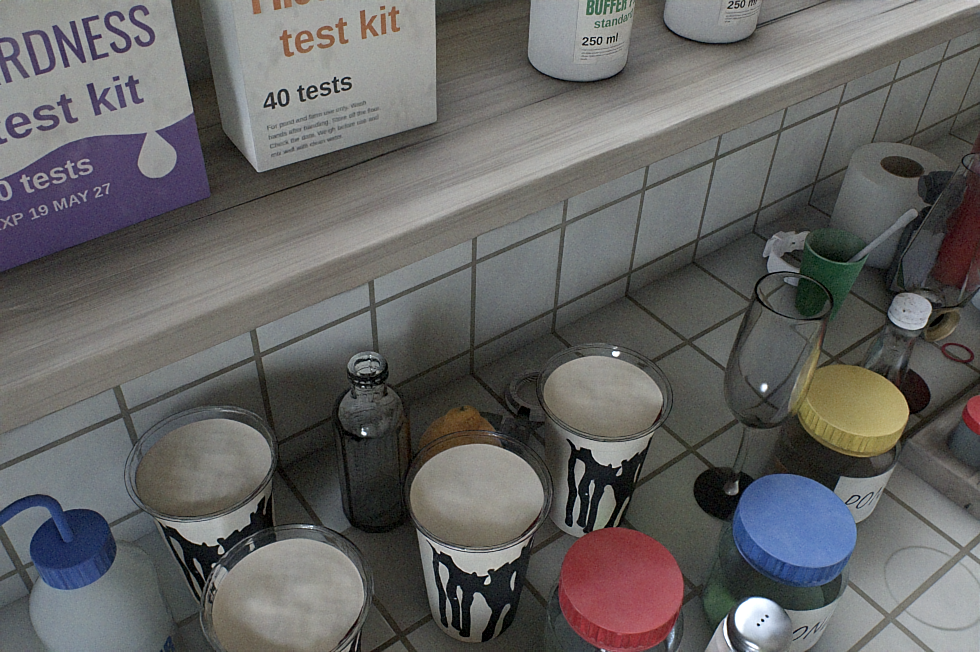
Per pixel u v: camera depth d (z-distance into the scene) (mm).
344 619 517
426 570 608
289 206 435
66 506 641
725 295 949
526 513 576
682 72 555
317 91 448
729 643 547
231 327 390
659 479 762
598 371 675
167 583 675
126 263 399
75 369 354
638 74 551
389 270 430
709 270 981
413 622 656
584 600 545
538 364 863
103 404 612
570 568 562
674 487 756
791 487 614
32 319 369
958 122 1221
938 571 700
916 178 948
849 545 580
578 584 553
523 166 468
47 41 353
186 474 591
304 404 735
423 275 737
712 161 905
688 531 723
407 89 476
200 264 400
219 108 476
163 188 420
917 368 872
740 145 920
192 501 575
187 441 614
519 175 461
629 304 934
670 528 724
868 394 683
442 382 833
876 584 690
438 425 714
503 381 845
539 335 887
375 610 663
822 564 569
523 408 807
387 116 479
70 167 386
